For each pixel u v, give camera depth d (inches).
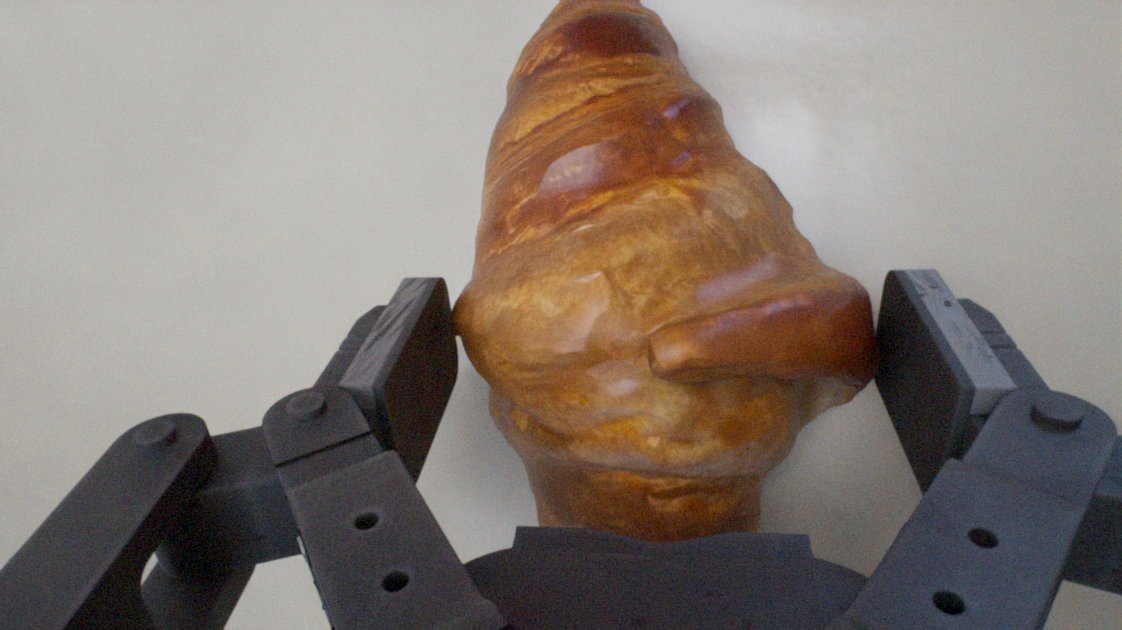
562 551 3.13
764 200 5.15
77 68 8.00
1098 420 3.49
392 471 3.24
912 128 6.11
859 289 4.96
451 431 7.21
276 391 7.64
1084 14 5.78
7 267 8.36
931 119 6.08
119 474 3.68
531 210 5.13
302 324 7.53
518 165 5.23
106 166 7.98
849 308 4.73
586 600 2.89
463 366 7.14
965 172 6.04
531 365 4.82
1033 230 5.94
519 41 6.85
